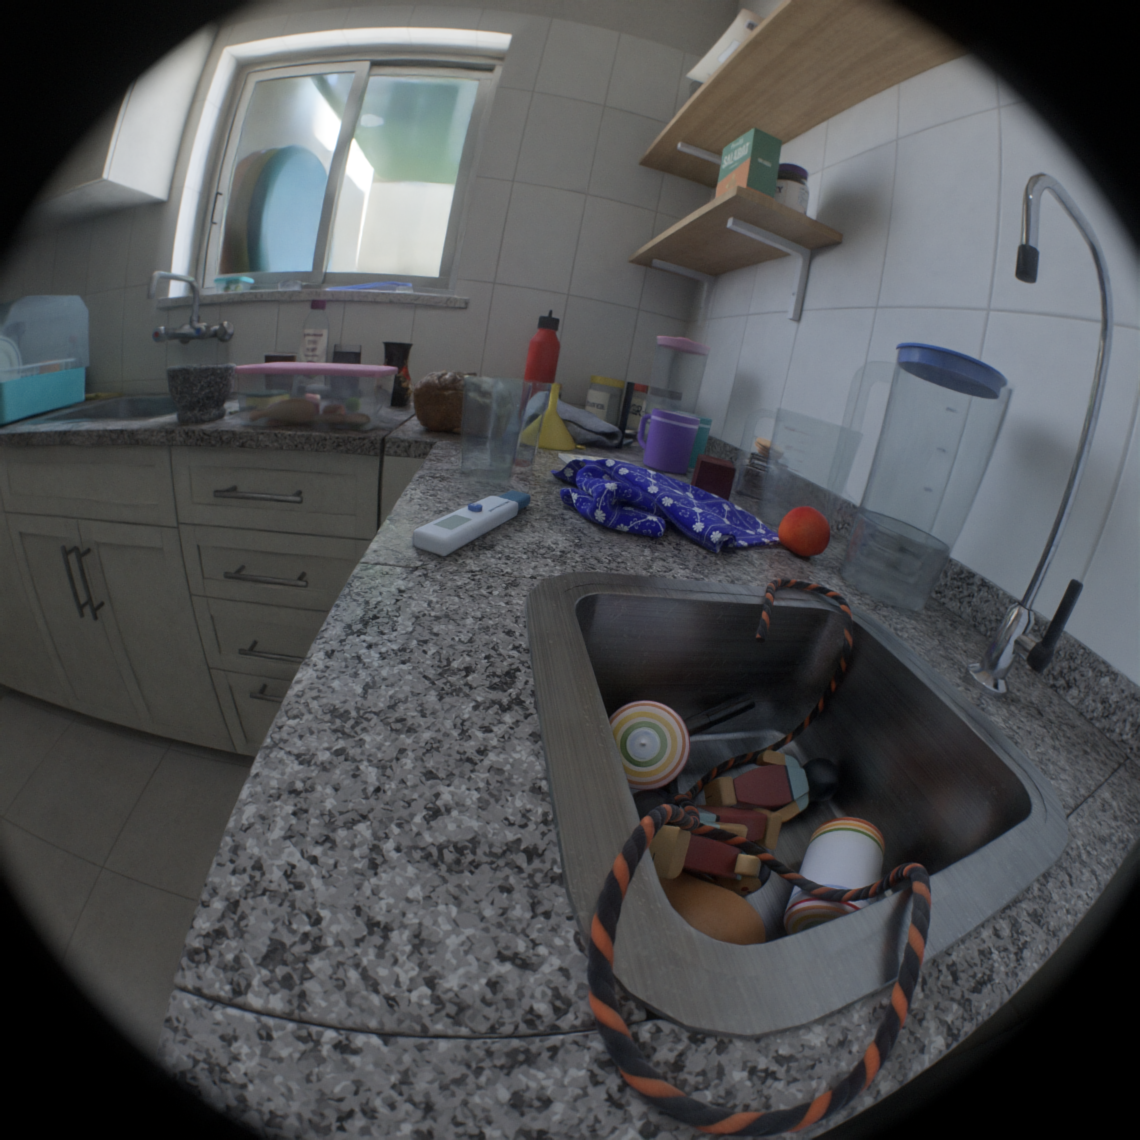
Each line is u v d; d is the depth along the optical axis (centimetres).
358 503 70.6
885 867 23.9
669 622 31.9
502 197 96.9
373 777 14.0
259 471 65.9
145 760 83.0
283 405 63.9
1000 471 34.8
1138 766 15.9
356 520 71.7
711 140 74.1
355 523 72.0
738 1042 7.3
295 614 77.0
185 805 77.7
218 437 59.3
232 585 72.4
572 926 10.5
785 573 39.9
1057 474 28.0
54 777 63.9
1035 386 29.5
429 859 11.7
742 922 16.1
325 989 7.3
